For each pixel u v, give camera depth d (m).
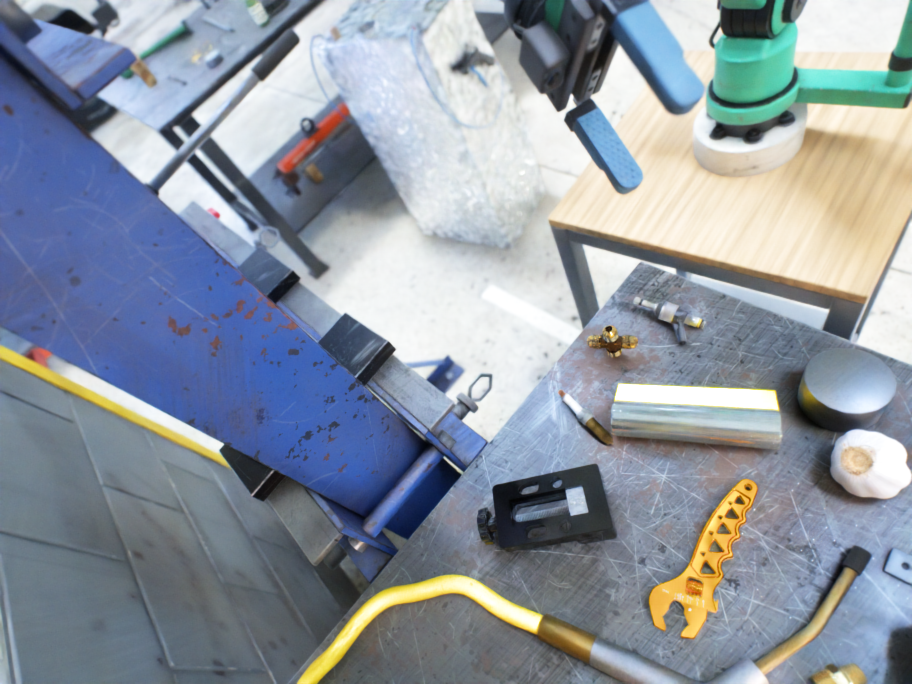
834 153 0.700
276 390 0.421
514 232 1.950
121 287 0.310
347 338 0.607
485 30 2.548
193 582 0.868
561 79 0.312
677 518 0.446
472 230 1.993
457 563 0.497
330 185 2.317
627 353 0.548
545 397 0.557
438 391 0.543
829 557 0.393
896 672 0.347
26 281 0.278
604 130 0.337
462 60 1.475
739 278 0.686
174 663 0.676
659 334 0.546
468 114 1.557
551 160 2.151
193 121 1.729
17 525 0.673
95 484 0.895
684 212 0.742
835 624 0.371
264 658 0.843
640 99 0.911
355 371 0.574
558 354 1.636
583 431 0.520
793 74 0.668
